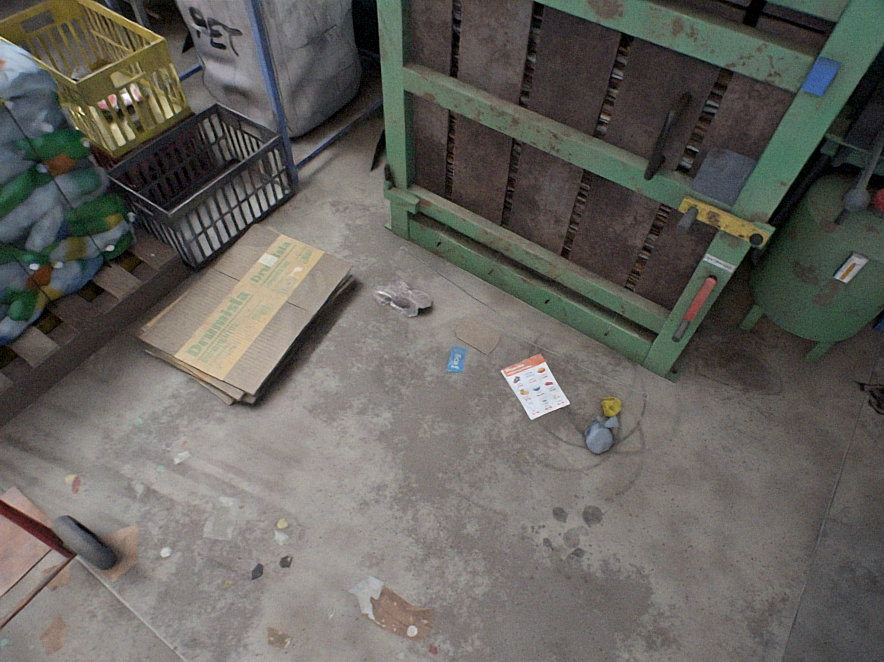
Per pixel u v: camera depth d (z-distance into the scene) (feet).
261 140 7.849
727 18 4.057
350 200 8.326
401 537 5.682
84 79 6.388
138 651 5.079
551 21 4.807
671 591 5.462
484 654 5.130
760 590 5.486
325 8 8.045
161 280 7.084
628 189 5.482
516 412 6.481
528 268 7.084
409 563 5.547
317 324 7.030
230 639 5.148
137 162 7.319
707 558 5.640
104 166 7.684
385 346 6.934
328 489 5.935
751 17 4.987
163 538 5.623
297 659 5.074
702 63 4.351
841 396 6.697
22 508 5.728
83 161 6.072
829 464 6.221
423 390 6.610
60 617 5.208
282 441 6.218
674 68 4.492
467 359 6.858
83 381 6.570
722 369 6.865
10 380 6.109
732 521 5.849
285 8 7.466
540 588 5.449
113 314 6.728
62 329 6.487
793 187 7.699
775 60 3.919
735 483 6.075
